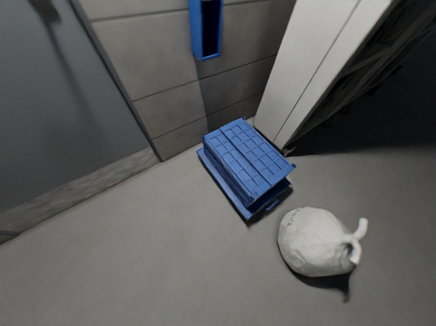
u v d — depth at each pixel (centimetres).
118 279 82.9
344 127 161.4
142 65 64.4
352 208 113.5
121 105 72.0
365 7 53.8
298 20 72.0
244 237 98.2
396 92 206.4
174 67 73.1
